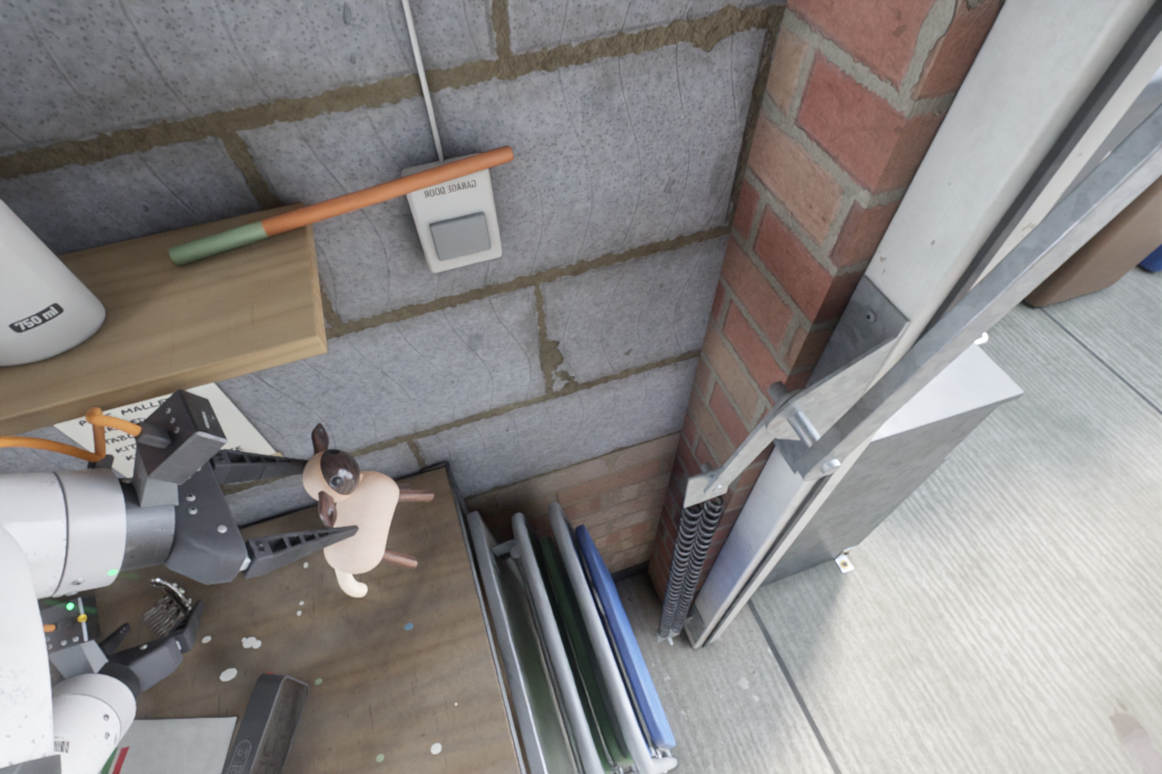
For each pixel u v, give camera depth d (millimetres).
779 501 811
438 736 643
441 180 461
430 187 475
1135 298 2206
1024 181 383
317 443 504
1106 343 2082
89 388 363
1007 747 1371
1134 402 1930
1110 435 1859
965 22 354
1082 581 1592
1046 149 364
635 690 807
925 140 423
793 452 674
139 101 385
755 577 1041
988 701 1429
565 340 727
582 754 705
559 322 697
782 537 881
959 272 448
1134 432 1863
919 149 428
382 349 634
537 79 461
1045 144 360
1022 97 353
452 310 624
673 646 1524
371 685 675
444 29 412
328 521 474
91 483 351
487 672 680
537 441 895
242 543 402
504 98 464
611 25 448
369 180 480
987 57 367
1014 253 371
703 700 1448
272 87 404
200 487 417
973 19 355
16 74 354
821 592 1595
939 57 369
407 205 509
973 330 408
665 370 859
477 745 636
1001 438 1864
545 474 989
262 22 374
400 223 521
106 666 552
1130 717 1400
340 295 560
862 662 1489
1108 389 1964
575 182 549
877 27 403
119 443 610
